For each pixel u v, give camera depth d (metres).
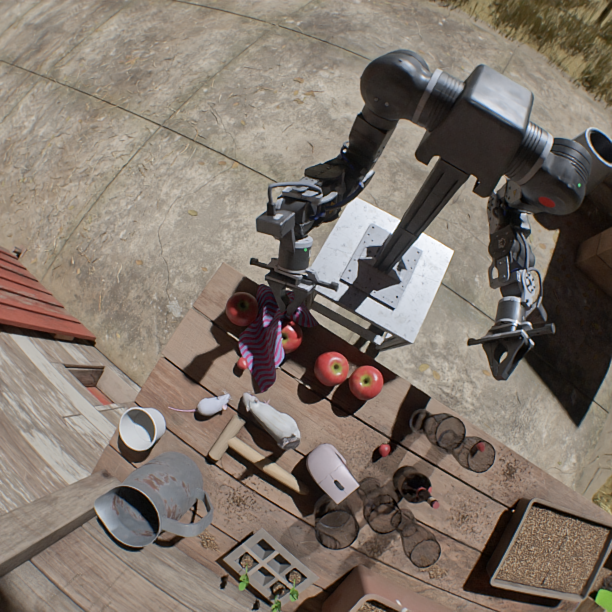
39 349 1.021
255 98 1.770
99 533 0.469
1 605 0.229
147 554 0.503
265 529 0.593
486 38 1.967
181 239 1.601
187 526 0.417
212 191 1.649
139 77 1.822
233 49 1.863
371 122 0.468
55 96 1.816
